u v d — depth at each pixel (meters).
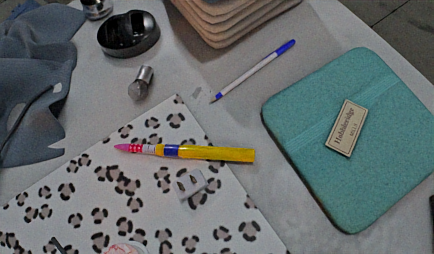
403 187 0.238
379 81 0.287
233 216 0.243
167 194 0.253
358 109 0.269
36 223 0.240
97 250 0.231
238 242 0.234
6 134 0.285
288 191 0.255
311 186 0.245
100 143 0.277
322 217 0.244
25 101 0.303
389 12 1.455
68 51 0.326
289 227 0.241
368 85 0.284
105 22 0.327
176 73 0.316
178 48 0.332
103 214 0.245
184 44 0.334
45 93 0.306
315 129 0.265
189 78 0.312
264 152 0.272
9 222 0.239
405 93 0.281
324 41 0.331
